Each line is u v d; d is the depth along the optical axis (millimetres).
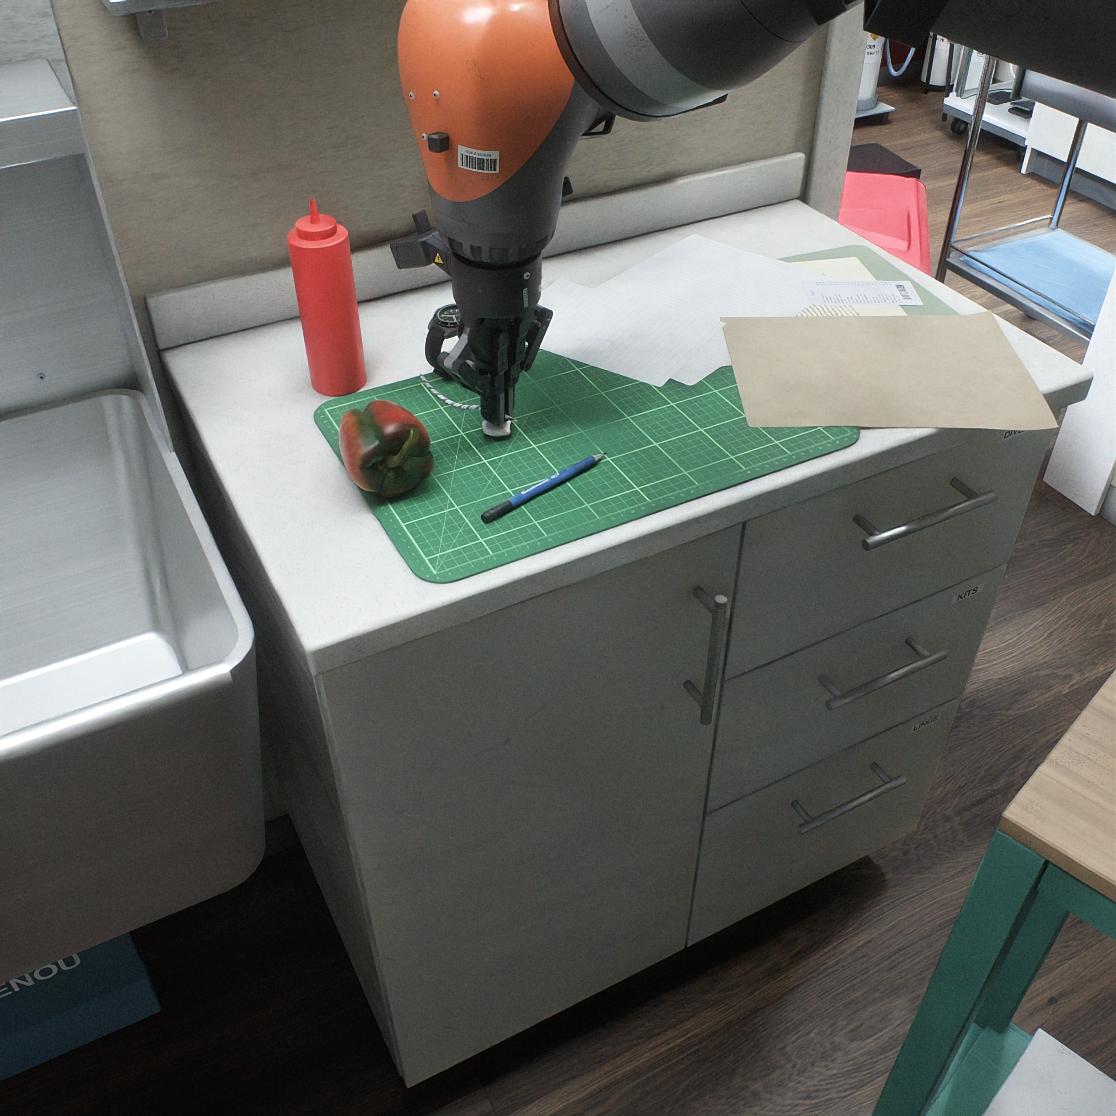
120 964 1079
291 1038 1515
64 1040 1082
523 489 969
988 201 3658
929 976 1579
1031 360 1138
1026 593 2195
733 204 1406
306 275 1006
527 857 1178
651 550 949
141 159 1054
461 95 759
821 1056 1492
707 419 1051
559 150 814
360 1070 1481
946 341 1163
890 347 1151
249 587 1142
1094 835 687
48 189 972
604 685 1064
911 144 4053
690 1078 1471
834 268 1290
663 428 1040
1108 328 2201
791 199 1447
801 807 1388
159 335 1148
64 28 960
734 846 1393
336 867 1247
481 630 936
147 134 1044
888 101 4414
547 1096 1454
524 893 1218
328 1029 1524
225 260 1152
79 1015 1087
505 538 918
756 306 1218
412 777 1007
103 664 1212
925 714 1433
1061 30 468
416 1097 1453
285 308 1198
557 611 968
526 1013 1391
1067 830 690
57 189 976
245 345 1168
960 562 1249
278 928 1643
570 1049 1502
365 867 1052
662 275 1282
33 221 982
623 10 623
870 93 4143
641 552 944
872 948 1613
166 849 917
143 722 800
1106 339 2213
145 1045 1507
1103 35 465
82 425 1101
